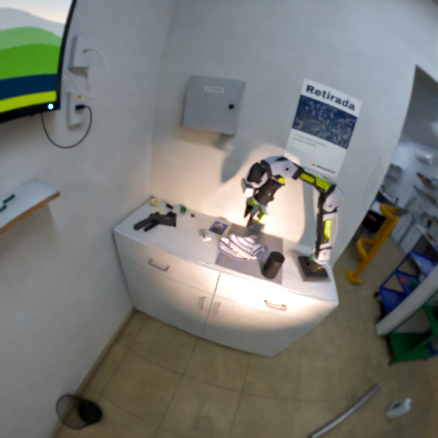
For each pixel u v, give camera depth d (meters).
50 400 0.363
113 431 0.486
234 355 1.182
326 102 0.628
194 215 1.082
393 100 0.487
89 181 0.628
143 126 0.839
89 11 0.221
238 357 1.170
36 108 0.247
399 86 0.432
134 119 0.750
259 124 0.781
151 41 0.561
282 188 0.908
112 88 0.535
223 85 0.673
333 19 0.381
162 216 0.961
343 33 0.408
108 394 0.707
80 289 0.695
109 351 0.982
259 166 0.559
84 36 0.269
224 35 0.578
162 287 0.971
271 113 0.738
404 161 3.701
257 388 0.958
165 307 1.103
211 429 0.663
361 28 0.351
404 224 2.962
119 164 0.778
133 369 0.929
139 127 0.812
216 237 0.953
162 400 0.791
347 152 0.711
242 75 0.676
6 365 0.206
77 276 0.667
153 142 0.972
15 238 0.337
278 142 0.799
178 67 0.714
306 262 0.861
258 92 0.702
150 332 1.216
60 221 0.528
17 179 0.310
